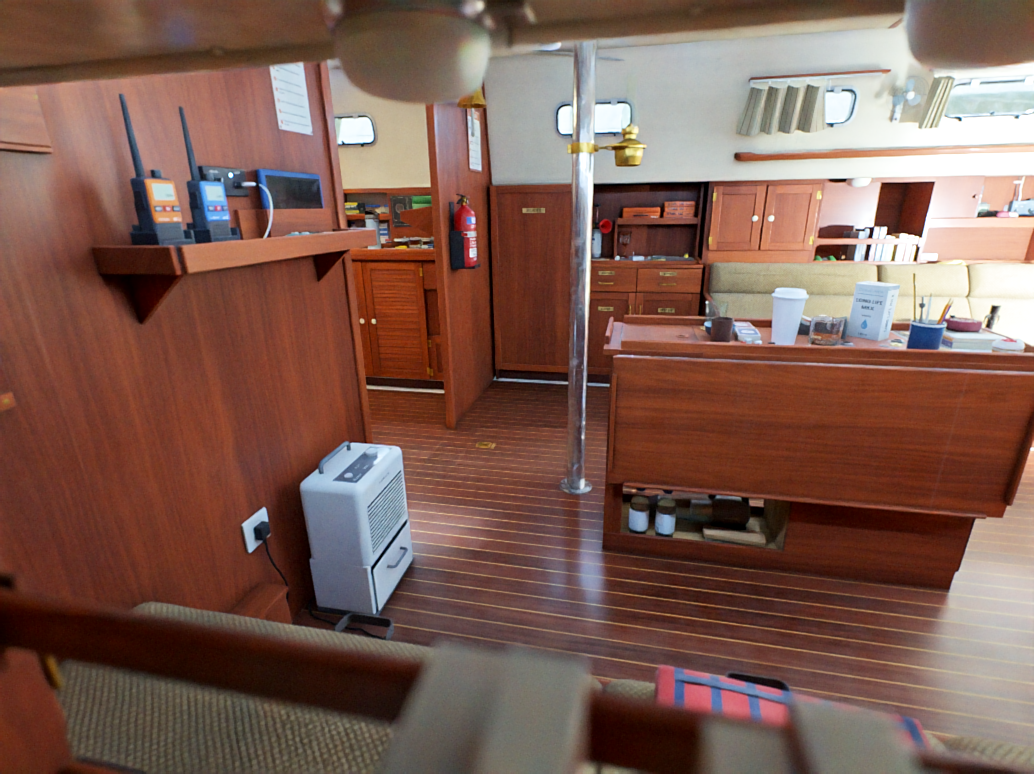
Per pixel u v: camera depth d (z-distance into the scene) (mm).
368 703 219
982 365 1341
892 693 1267
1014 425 1353
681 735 189
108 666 249
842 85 2690
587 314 1955
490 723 135
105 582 955
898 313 2802
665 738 191
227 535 1247
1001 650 1383
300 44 453
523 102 3028
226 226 1060
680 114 2900
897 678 1307
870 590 1604
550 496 2150
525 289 3359
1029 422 1344
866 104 2710
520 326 3447
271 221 1277
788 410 1461
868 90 2679
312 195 1450
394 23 343
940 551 1568
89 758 503
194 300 1115
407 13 342
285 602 1352
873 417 1420
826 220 3397
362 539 1423
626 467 1622
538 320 3408
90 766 309
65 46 450
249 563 1327
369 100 3192
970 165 2752
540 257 3272
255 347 1305
